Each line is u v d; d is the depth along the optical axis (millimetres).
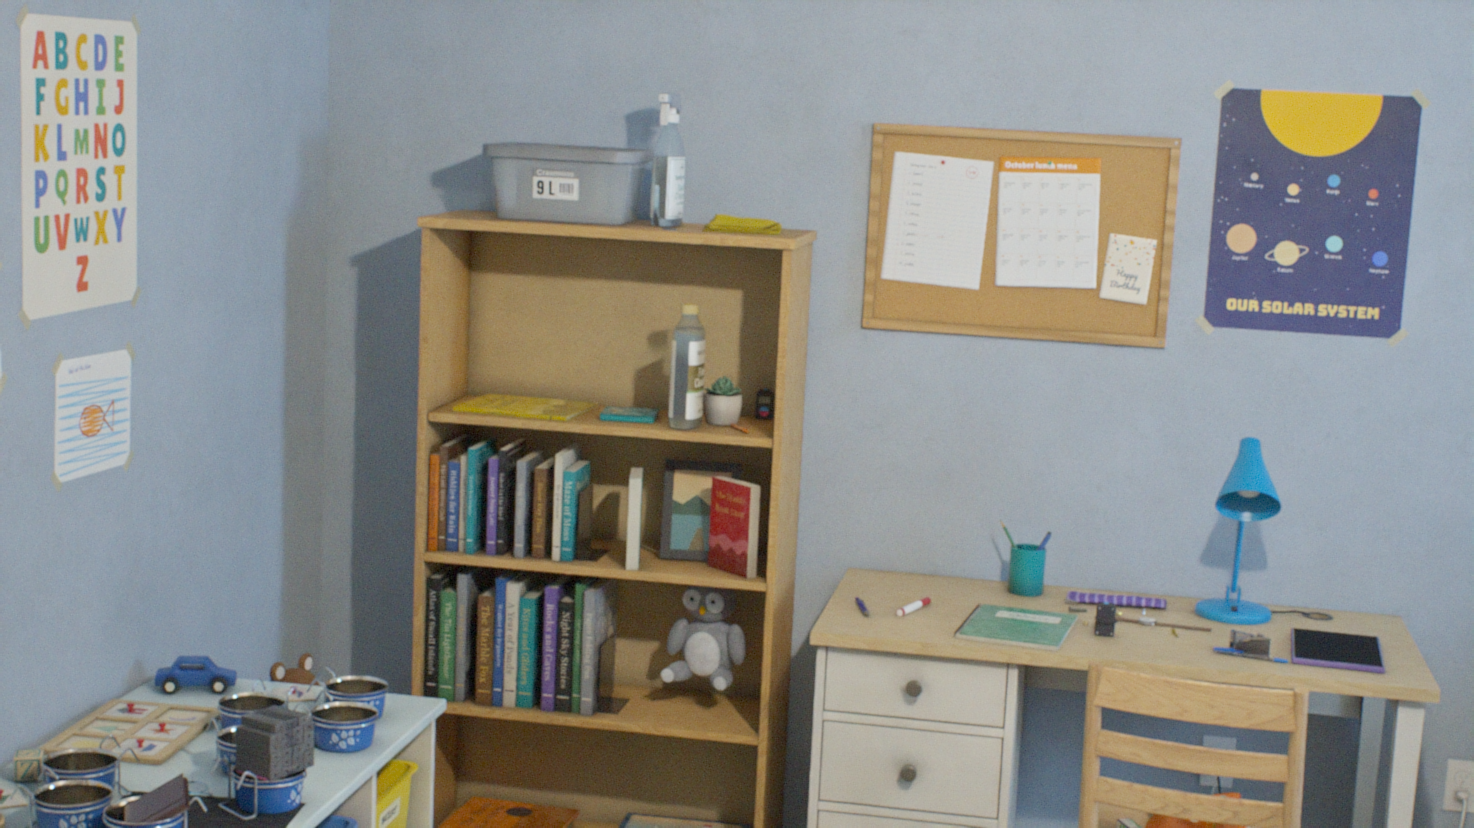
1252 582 4513
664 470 4691
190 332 4110
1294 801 3502
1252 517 4236
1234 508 4244
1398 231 4349
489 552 4523
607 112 4619
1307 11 4319
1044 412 4540
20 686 3553
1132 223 4436
